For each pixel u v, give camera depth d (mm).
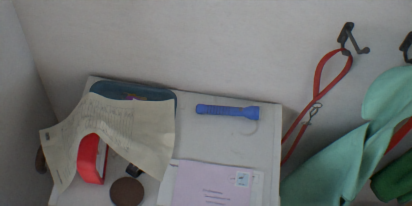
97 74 1025
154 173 826
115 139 818
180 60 927
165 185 842
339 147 924
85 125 809
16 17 902
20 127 981
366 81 889
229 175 862
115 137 821
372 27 763
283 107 1012
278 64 887
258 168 879
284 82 932
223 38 850
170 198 822
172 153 897
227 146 914
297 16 772
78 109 926
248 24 808
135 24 860
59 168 851
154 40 889
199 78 968
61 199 805
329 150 959
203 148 909
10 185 936
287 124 1072
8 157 919
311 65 873
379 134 822
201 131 938
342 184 909
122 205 795
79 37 924
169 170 866
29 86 1019
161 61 941
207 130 940
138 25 860
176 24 840
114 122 913
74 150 844
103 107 953
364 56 828
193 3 789
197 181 850
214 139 925
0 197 879
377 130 822
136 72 990
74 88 1098
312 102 922
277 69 900
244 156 898
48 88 1126
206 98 999
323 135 1095
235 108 955
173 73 969
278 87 950
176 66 946
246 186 845
